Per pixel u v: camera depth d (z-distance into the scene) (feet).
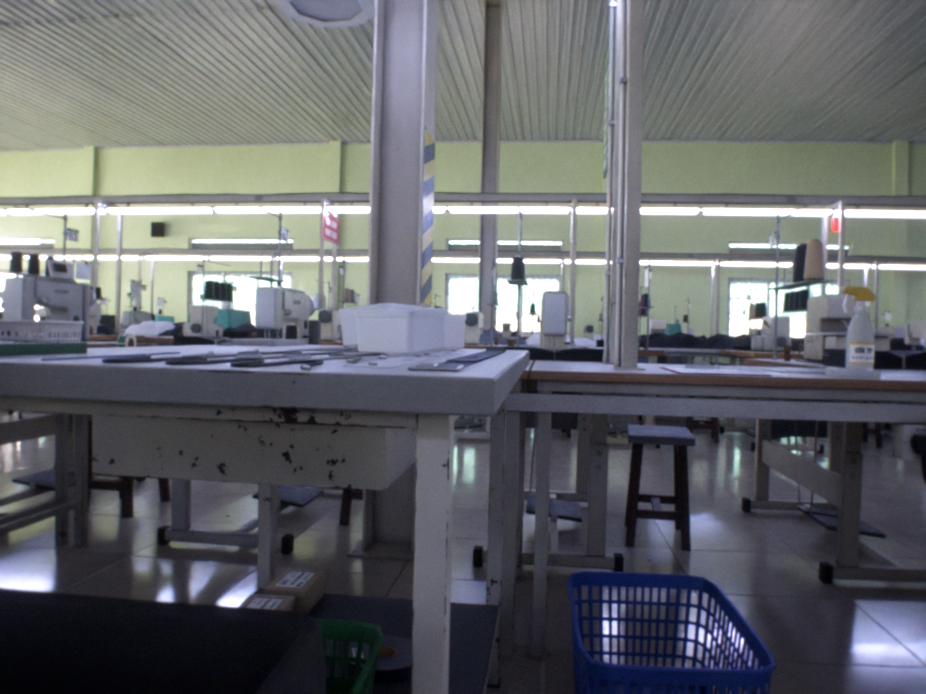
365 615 5.232
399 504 9.164
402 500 9.159
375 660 3.904
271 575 5.740
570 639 6.427
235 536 8.767
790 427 11.423
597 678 4.144
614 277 7.716
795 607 7.248
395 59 9.131
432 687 2.350
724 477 14.212
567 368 6.391
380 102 9.042
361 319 3.867
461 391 2.035
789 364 9.274
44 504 8.377
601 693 5.413
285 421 2.418
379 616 5.221
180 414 2.463
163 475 3.501
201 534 8.820
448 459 2.341
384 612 5.300
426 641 2.351
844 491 7.932
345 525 10.079
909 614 7.042
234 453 3.456
